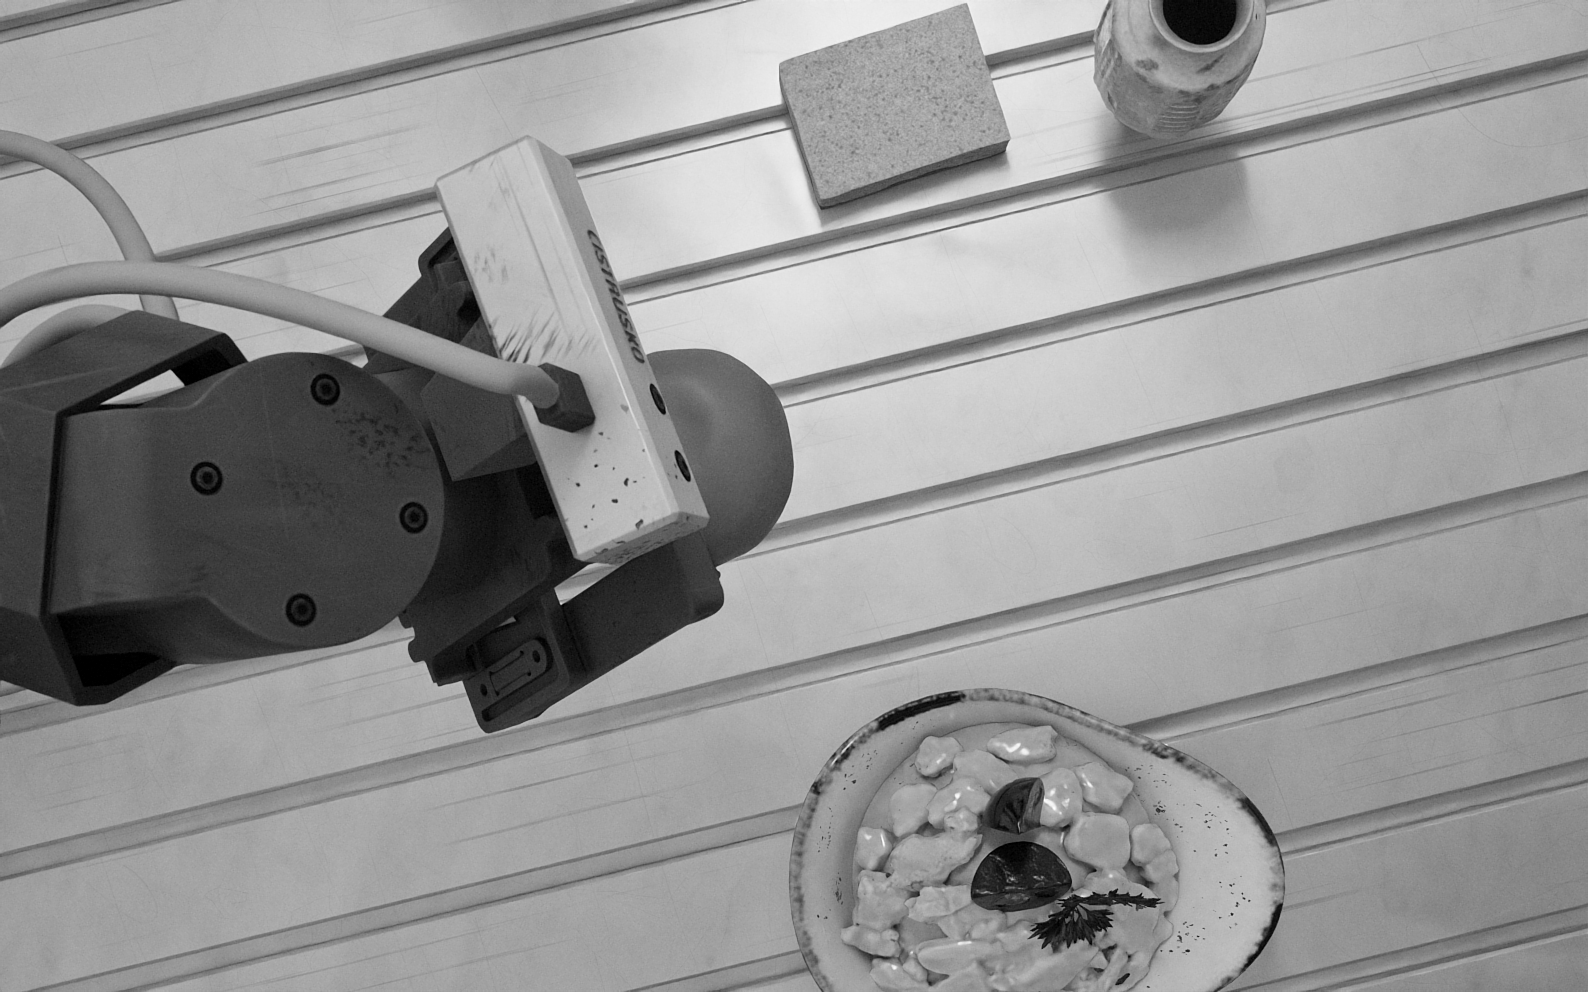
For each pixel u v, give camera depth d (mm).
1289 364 869
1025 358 870
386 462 425
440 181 468
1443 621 861
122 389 411
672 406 607
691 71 879
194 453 400
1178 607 862
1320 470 865
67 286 420
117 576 391
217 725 861
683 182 876
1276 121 876
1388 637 860
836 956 791
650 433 456
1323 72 878
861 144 852
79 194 877
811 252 886
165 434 397
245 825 858
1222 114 877
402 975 853
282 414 412
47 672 418
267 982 853
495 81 880
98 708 874
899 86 855
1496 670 859
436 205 888
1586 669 859
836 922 795
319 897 856
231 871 857
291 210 876
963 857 780
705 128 882
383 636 875
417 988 853
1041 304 871
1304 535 864
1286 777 856
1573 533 863
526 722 860
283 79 880
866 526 877
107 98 880
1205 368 869
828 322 871
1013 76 878
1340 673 860
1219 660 860
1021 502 865
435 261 553
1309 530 864
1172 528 864
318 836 857
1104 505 865
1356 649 860
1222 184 874
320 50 881
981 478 868
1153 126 797
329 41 881
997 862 778
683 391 607
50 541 403
